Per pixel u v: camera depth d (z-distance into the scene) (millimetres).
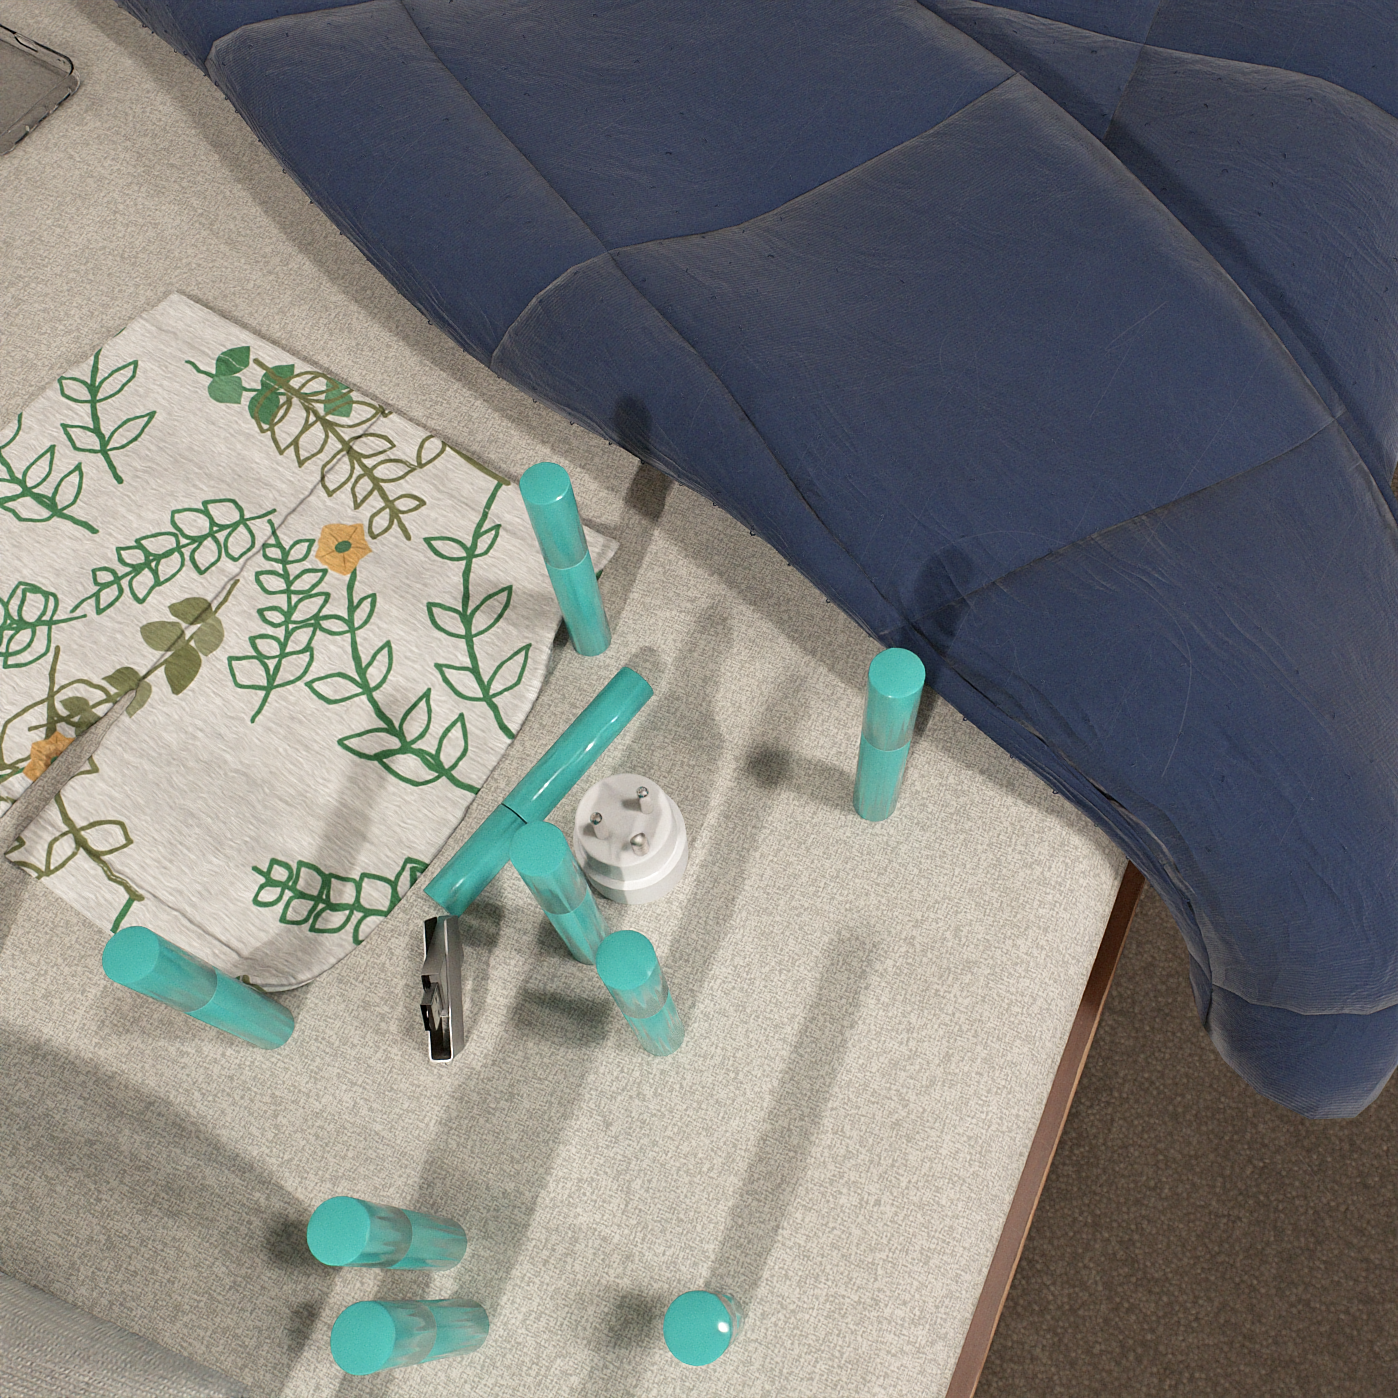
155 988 411
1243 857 493
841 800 535
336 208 622
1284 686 501
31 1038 522
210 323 663
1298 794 487
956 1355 472
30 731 574
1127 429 537
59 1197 496
